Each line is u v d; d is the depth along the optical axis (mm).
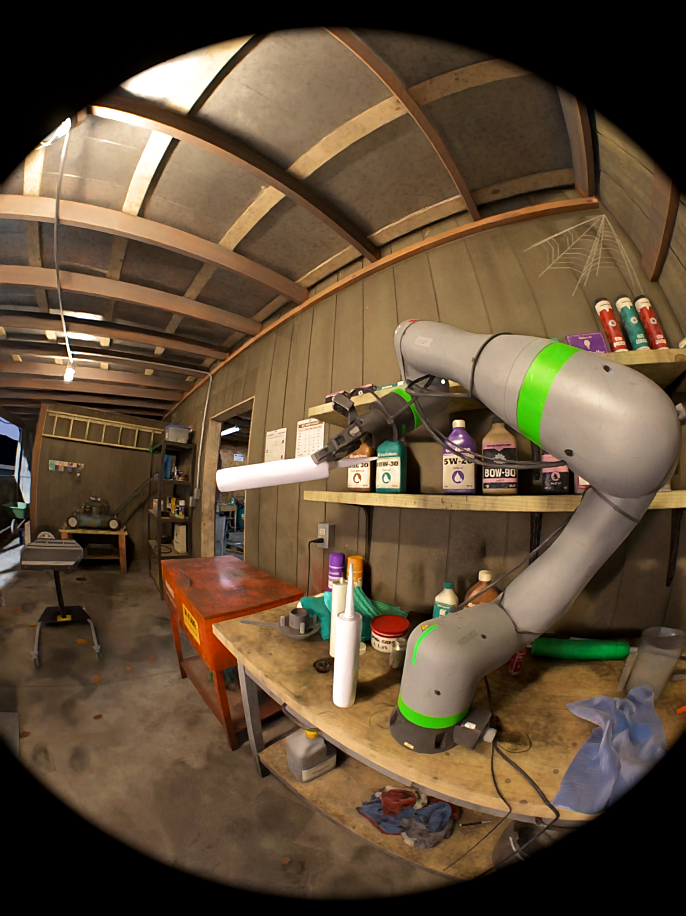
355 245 1033
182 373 2520
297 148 540
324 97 300
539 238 613
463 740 240
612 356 364
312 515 1302
